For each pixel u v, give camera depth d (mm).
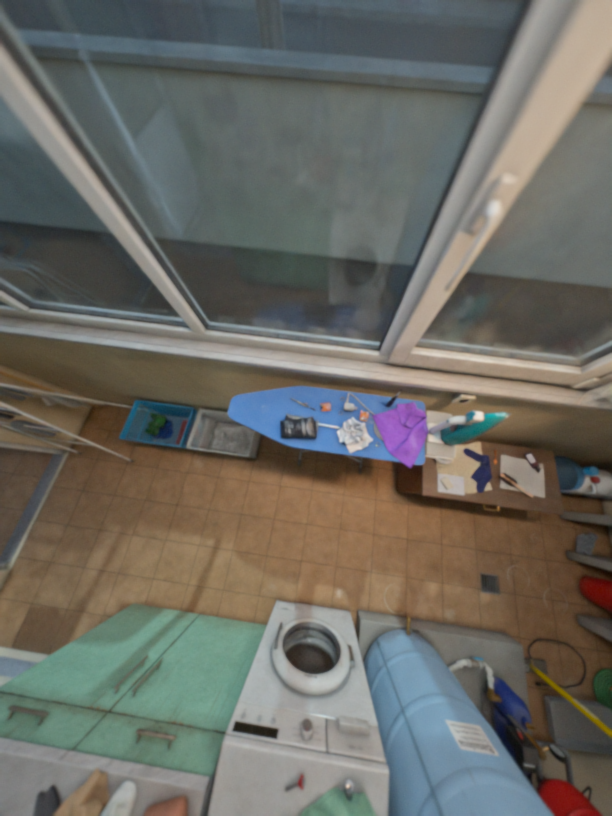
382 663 1111
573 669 1360
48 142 362
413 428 863
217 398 1374
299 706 765
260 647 1007
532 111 263
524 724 1037
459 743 709
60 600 1439
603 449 1295
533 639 1403
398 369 830
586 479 1414
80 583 1469
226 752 625
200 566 1506
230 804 595
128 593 1455
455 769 657
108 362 1078
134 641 1081
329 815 587
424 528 1593
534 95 253
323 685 828
